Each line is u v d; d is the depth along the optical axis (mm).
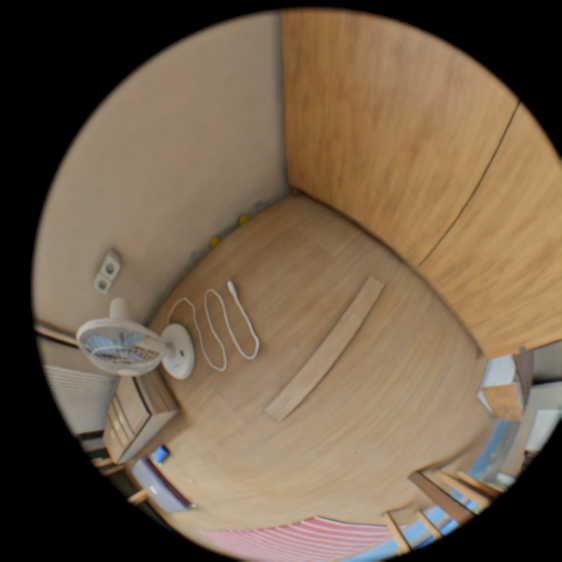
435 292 507
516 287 126
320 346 427
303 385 381
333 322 468
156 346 286
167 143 131
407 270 543
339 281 520
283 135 404
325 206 665
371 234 594
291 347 438
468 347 406
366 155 298
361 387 390
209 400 347
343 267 540
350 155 329
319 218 631
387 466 228
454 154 121
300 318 472
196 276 522
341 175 412
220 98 116
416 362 410
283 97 226
